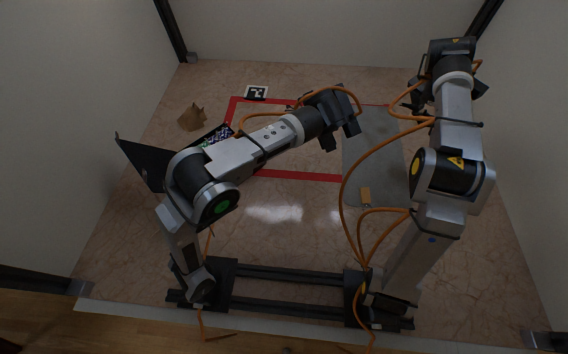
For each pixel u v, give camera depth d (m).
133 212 0.777
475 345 0.588
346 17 0.960
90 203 0.731
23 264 0.564
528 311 0.619
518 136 0.734
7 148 0.517
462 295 0.640
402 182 0.811
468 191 0.344
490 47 0.878
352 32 1.007
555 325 0.591
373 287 0.472
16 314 1.336
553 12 0.655
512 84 0.770
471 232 0.725
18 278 0.528
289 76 1.103
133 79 0.870
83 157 0.696
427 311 0.623
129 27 0.832
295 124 0.386
